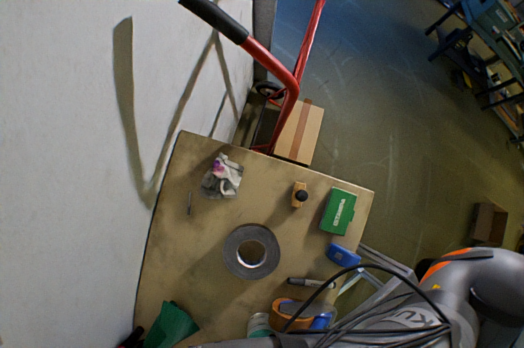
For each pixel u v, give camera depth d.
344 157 1.373
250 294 0.496
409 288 0.530
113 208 0.329
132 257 0.442
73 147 0.202
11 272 0.110
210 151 0.517
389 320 0.151
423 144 1.382
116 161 0.306
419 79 1.418
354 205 0.494
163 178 0.520
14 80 0.090
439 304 0.134
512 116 1.221
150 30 0.259
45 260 0.172
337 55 1.420
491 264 0.145
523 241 1.312
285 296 0.496
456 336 0.088
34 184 0.149
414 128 1.389
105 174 0.285
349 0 1.463
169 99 0.415
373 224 1.347
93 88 0.203
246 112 1.389
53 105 0.151
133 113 0.311
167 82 0.380
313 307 0.446
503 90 1.264
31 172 0.142
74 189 0.221
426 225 1.344
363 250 0.867
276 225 0.507
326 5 1.454
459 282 0.167
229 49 0.663
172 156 0.516
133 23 0.216
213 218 0.508
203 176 0.513
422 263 1.262
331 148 1.376
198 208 0.509
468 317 0.104
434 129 1.391
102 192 0.287
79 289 0.247
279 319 0.402
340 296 1.315
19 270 0.124
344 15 1.449
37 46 0.100
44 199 0.168
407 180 1.365
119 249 0.375
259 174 0.514
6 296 0.093
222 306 0.494
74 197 0.223
